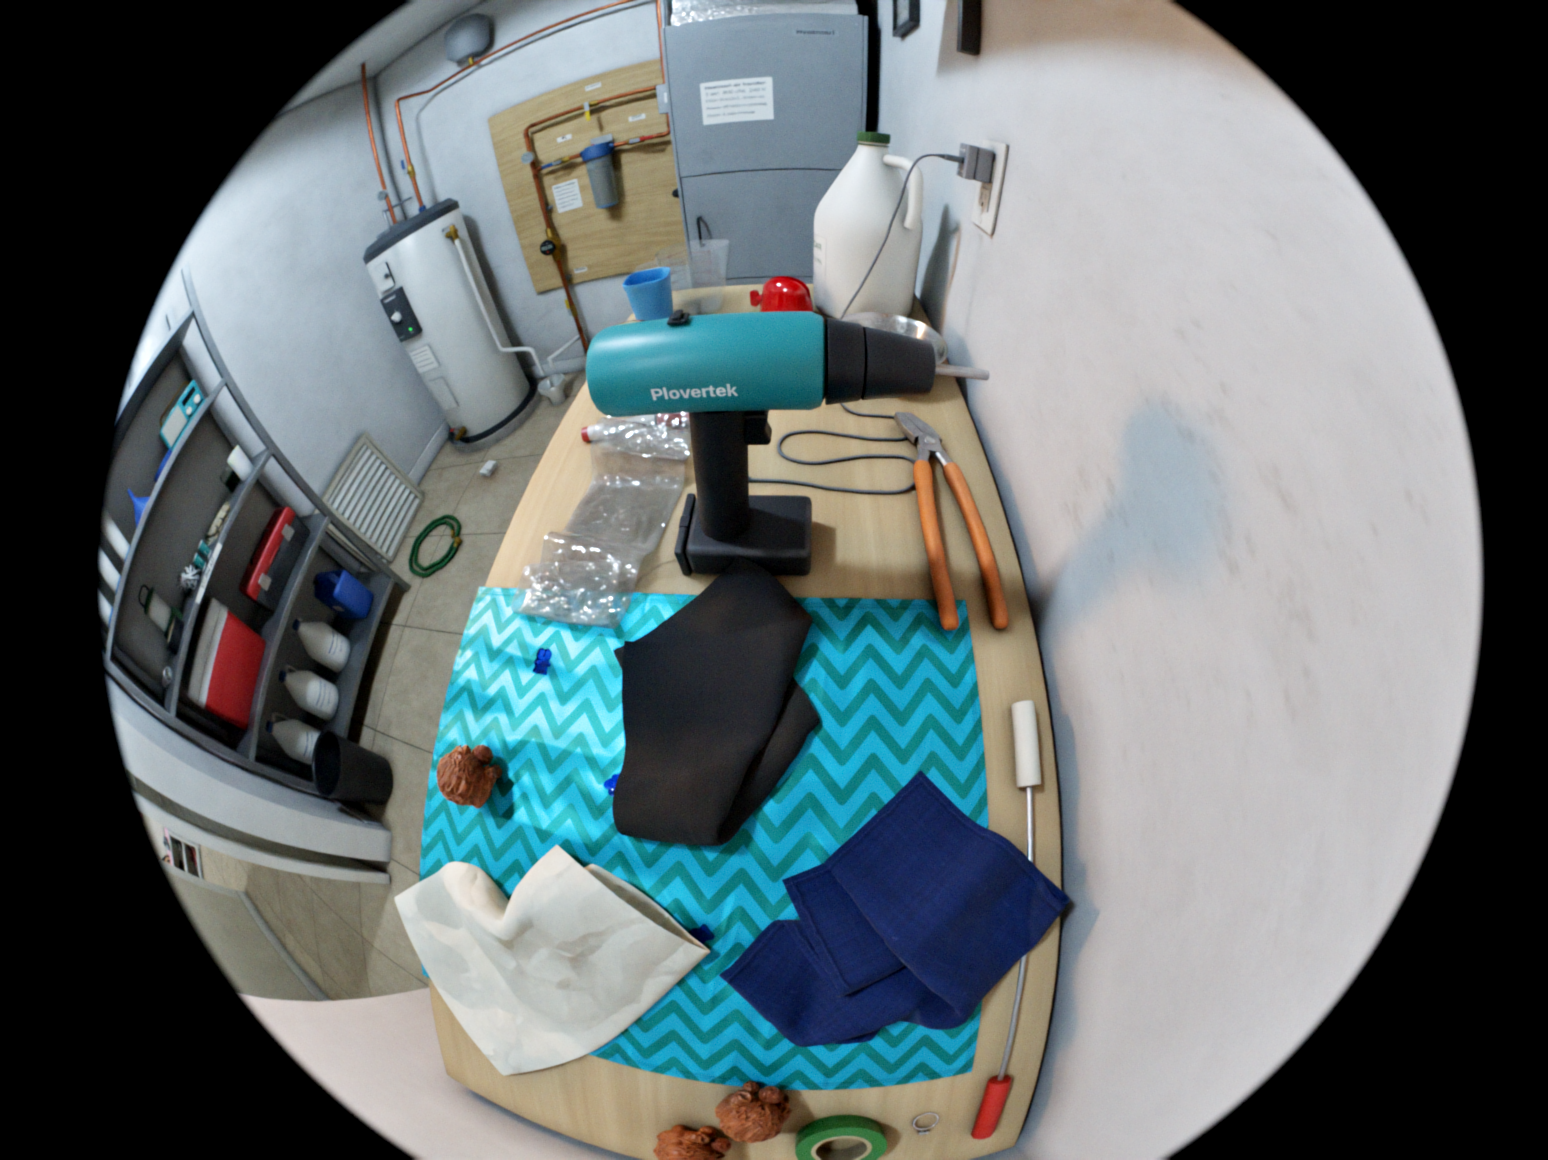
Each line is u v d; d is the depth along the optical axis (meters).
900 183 0.396
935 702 0.287
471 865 0.206
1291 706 0.083
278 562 0.732
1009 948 0.185
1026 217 0.261
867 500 0.383
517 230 1.327
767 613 0.323
